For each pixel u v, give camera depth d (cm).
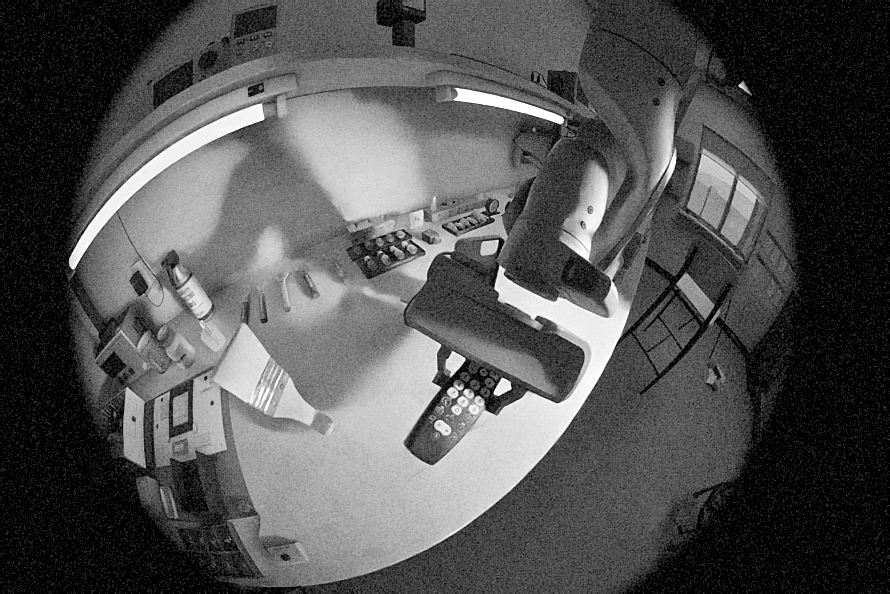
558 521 47.8
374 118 51.8
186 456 12.5
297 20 20.1
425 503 18.0
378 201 69.1
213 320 38.3
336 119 46.0
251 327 38.0
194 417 19.2
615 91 9.2
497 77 31.8
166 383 21.6
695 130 70.7
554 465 71.9
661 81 5.2
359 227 60.8
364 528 14.5
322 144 48.0
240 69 10.7
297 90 27.4
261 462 18.6
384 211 72.7
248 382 12.2
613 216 20.7
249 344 13.0
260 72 12.8
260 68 12.4
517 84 35.2
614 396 92.8
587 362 17.3
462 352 20.5
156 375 21.6
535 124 90.5
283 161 44.0
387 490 19.2
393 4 19.0
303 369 32.1
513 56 58.6
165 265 23.9
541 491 62.9
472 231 66.9
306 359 33.7
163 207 24.7
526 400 28.4
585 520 43.2
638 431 70.9
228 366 10.5
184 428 16.2
